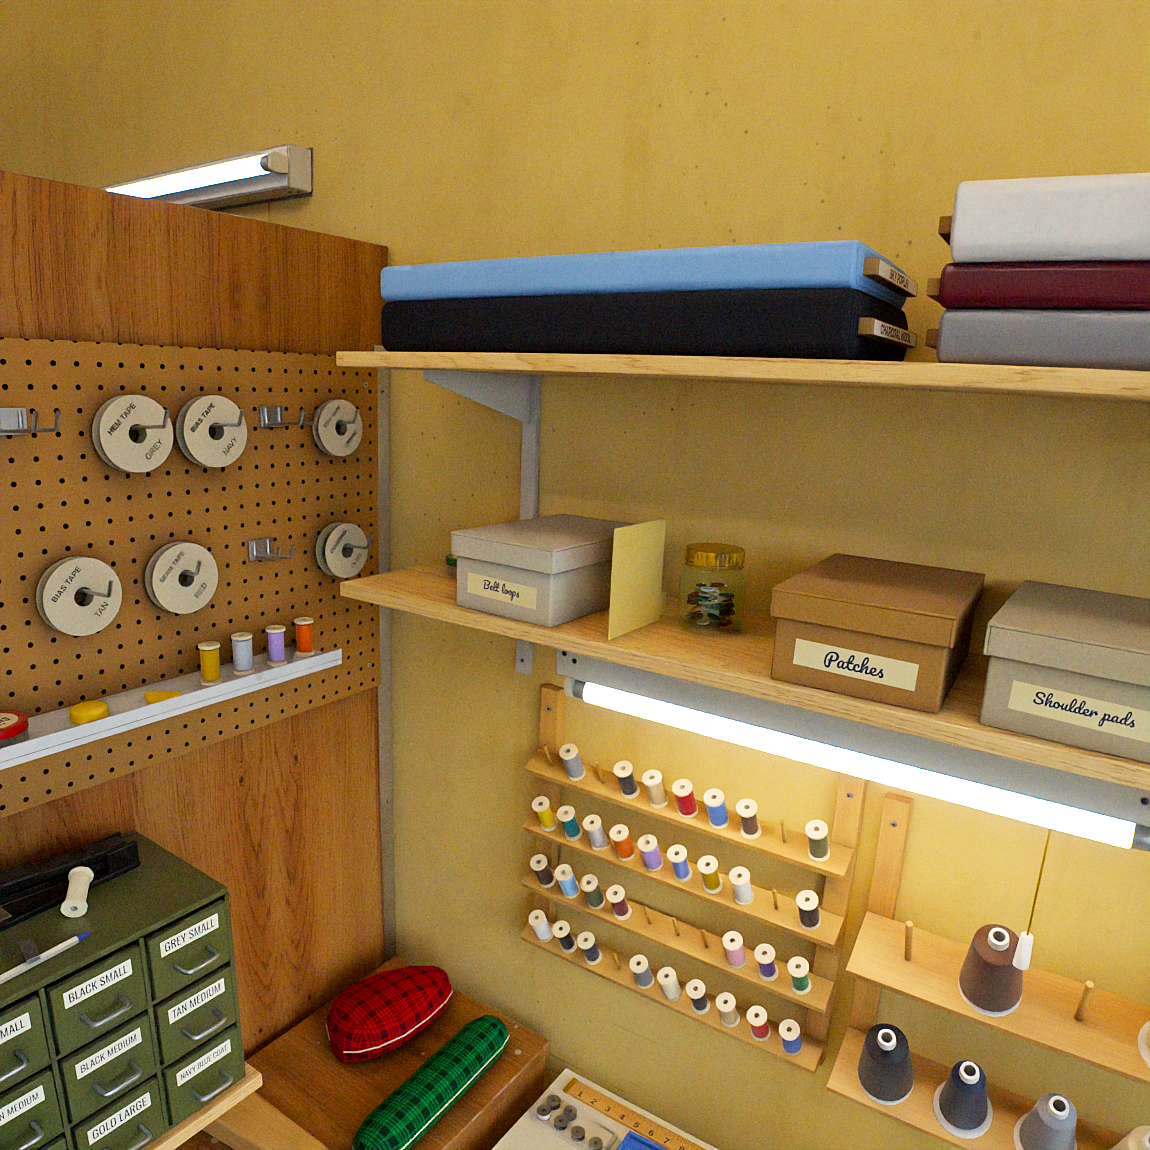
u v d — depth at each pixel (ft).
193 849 3.731
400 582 3.568
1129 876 2.774
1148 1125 2.848
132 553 3.207
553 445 3.807
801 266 2.319
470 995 4.755
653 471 3.547
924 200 2.793
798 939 3.526
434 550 4.324
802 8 2.897
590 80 3.402
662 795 3.588
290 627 3.914
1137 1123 2.868
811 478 3.177
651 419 3.511
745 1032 3.567
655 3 3.192
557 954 4.069
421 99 3.899
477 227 3.842
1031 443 2.740
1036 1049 3.036
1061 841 2.882
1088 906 2.863
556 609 2.999
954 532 2.923
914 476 2.967
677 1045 3.982
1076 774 2.222
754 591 3.382
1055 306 2.009
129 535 3.185
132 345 3.073
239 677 3.484
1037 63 2.535
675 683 2.880
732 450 3.335
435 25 3.785
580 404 3.692
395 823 4.860
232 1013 3.136
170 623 3.390
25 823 3.076
